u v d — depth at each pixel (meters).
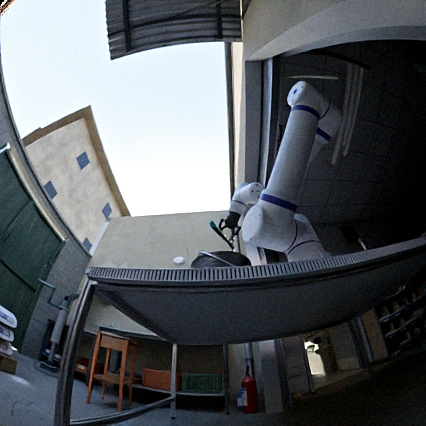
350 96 1.179
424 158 2.250
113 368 1.604
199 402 1.387
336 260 0.497
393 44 0.959
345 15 0.166
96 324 2.067
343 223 3.466
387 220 3.451
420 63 0.955
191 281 0.475
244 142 1.765
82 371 1.220
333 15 0.188
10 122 1.006
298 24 0.303
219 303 0.671
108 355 1.209
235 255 0.827
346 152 1.580
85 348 1.736
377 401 0.427
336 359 2.302
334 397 0.858
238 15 0.844
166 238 3.431
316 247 0.620
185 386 1.273
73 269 2.486
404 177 2.657
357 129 2.106
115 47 0.880
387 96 1.617
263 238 0.628
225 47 1.794
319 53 0.922
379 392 0.529
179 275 0.493
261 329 1.104
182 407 1.187
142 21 0.784
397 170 2.554
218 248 3.203
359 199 3.098
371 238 3.087
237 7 0.819
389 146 2.223
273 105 1.225
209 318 0.826
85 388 0.977
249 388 1.161
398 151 2.260
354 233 3.241
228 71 2.055
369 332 1.681
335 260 0.494
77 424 0.165
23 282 1.360
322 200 3.102
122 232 3.601
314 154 0.762
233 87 2.224
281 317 0.907
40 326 1.414
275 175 0.645
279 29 0.420
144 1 0.639
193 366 1.752
